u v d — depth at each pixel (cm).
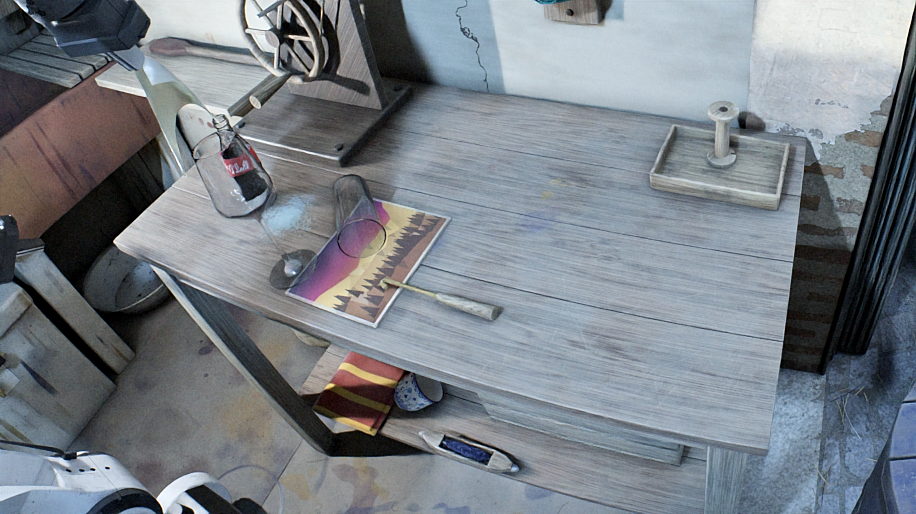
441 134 101.4
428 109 107.3
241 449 118.7
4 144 95.8
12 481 48.9
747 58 97.9
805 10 91.4
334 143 94.9
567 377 65.4
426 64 113.1
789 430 135.7
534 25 102.6
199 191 86.0
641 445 107.0
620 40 100.8
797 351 144.3
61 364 108.5
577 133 102.7
